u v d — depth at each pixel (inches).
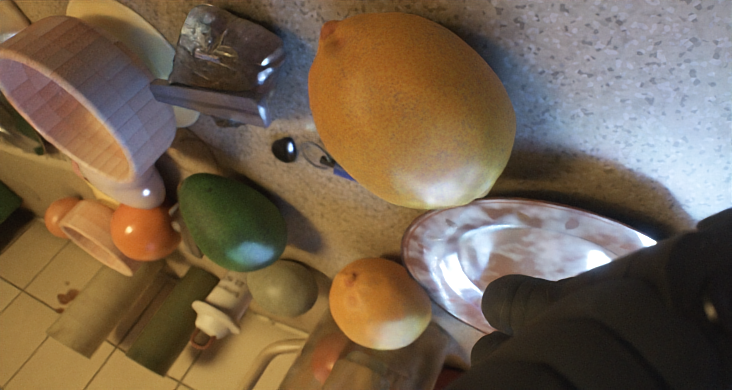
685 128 7.23
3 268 34.90
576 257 10.62
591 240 9.43
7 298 32.66
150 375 26.87
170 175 17.53
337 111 6.53
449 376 20.47
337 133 6.74
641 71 6.83
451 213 10.59
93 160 12.92
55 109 12.57
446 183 6.81
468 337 17.79
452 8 7.39
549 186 9.64
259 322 28.50
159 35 10.90
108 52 10.00
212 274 25.99
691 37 6.10
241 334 28.08
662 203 8.67
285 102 11.08
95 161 12.92
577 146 8.52
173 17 10.28
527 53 7.47
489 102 6.60
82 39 9.79
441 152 6.48
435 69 6.18
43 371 27.94
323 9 8.45
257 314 28.83
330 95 6.55
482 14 7.25
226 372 26.45
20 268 34.62
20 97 11.60
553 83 7.70
